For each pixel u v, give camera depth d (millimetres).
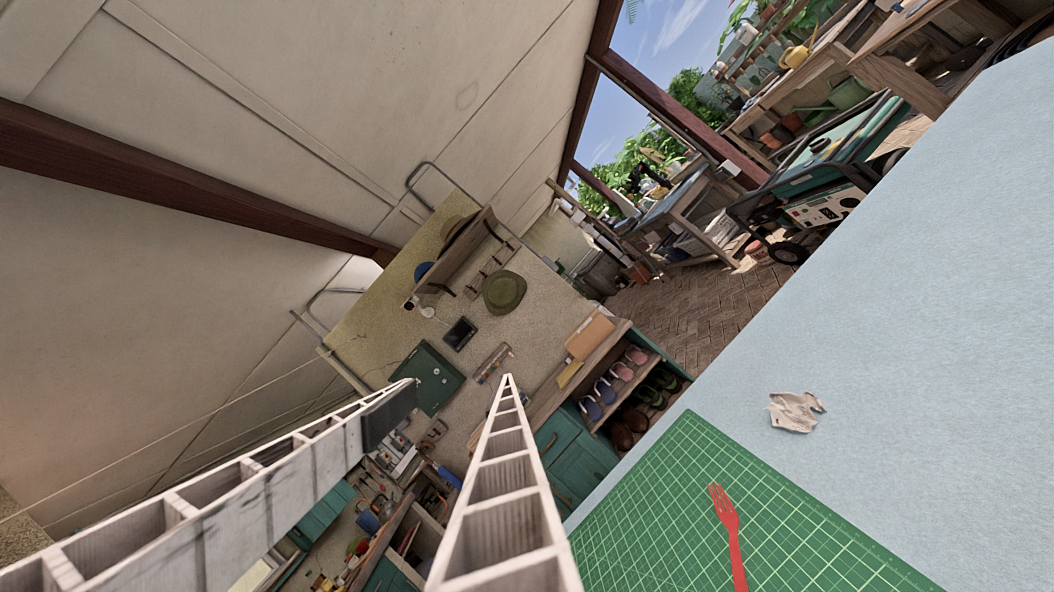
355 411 80
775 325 554
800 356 464
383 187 1488
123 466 1413
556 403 1113
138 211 776
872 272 467
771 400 450
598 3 1894
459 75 1359
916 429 298
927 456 278
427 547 2430
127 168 624
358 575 1766
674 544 410
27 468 1033
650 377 1301
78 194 668
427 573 2184
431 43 1122
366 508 2491
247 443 2365
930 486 264
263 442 2502
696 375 1772
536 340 1492
